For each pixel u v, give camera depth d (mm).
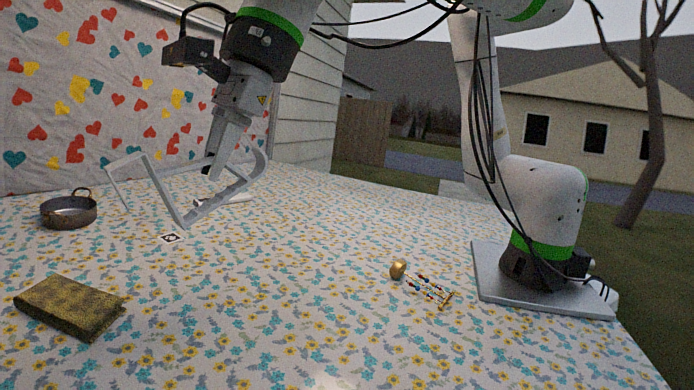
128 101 733
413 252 602
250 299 370
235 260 470
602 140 8234
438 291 448
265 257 501
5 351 149
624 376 214
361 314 373
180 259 431
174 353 240
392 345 312
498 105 583
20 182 463
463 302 415
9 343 160
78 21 554
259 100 326
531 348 296
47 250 329
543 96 9007
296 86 1733
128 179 757
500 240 699
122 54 690
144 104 786
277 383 234
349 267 511
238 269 443
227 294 370
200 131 1025
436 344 315
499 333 333
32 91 477
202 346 261
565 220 425
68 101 564
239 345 277
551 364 261
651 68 3032
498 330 340
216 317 316
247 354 266
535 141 9224
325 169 2332
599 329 314
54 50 512
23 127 466
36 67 479
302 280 445
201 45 248
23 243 318
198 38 245
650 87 3046
